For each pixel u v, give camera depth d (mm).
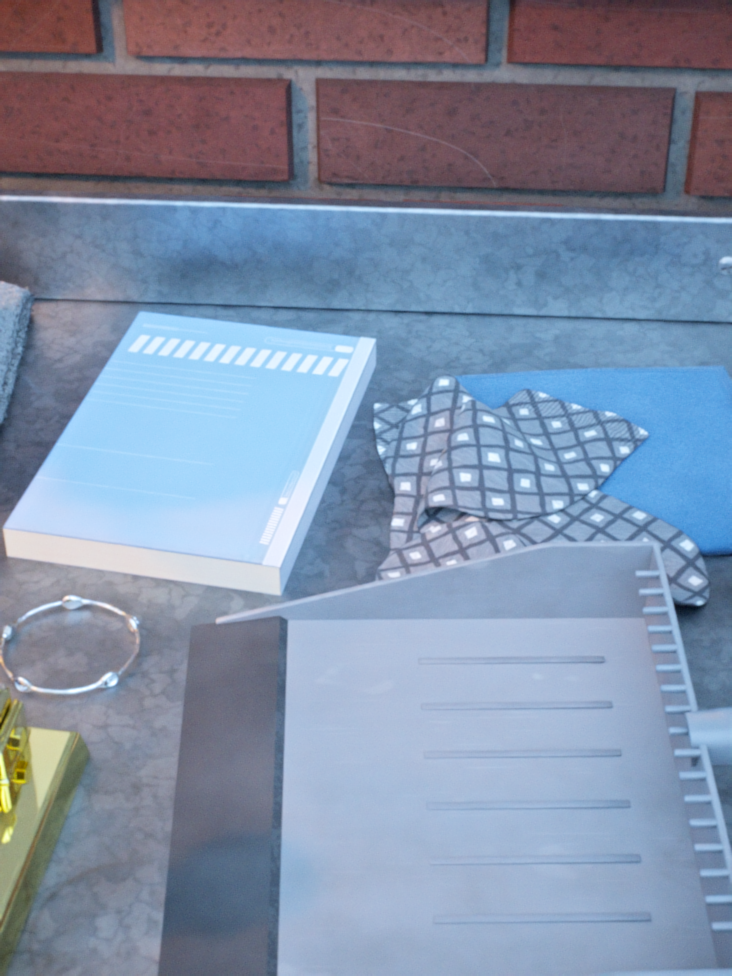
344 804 748
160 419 951
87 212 1046
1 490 931
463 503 887
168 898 712
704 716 721
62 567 880
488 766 766
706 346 1042
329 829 736
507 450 917
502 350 1039
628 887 713
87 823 745
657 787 756
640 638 832
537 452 928
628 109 1011
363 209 1033
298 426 945
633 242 1033
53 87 1026
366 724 786
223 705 797
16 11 1001
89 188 1074
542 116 1018
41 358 1033
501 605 838
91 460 921
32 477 940
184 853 730
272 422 948
